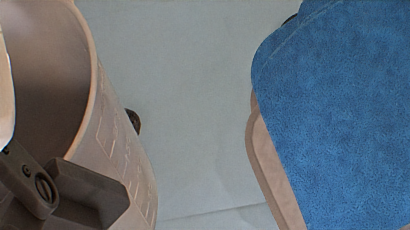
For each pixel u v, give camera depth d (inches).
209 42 18.88
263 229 17.54
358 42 17.69
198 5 19.17
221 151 18.10
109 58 18.92
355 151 16.99
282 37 18.47
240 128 18.23
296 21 18.53
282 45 18.14
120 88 18.68
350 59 17.59
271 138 17.76
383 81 17.40
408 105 17.22
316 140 17.33
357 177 16.84
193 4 19.19
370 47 17.64
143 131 18.34
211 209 17.73
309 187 17.24
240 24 18.96
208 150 18.12
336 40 17.75
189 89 18.57
